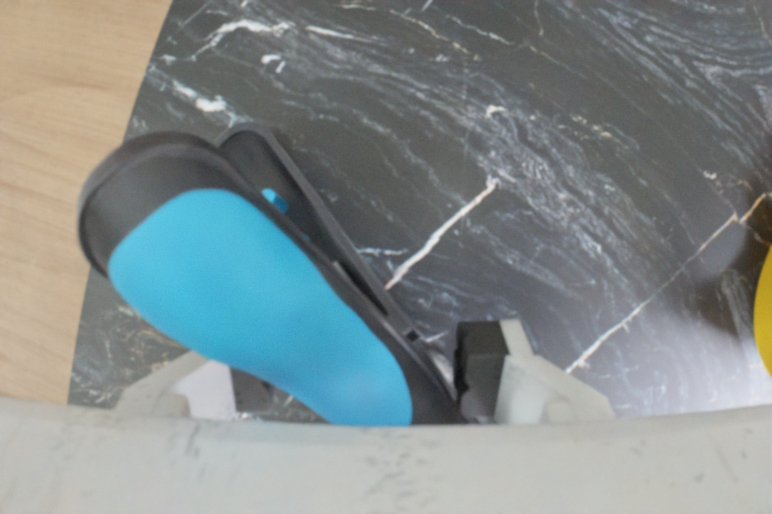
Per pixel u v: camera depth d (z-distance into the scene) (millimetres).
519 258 192
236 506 69
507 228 191
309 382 101
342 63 184
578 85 184
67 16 182
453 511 69
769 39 179
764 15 178
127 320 195
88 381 199
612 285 193
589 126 186
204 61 184
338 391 107
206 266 71
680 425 83
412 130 187
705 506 66
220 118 186
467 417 129
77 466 72
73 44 183
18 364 200
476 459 78
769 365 168
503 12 181
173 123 186
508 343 121
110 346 197
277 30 182
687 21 180
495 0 180
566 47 182
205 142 74
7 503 63
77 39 183
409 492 72
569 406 100
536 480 74
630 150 187
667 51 181
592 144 187
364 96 185
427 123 186
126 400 98
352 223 191
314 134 187
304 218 178
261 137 178
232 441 80
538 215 190
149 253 69
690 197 189
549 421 96
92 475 71
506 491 72
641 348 196
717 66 182
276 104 186
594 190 189
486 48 183
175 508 67
